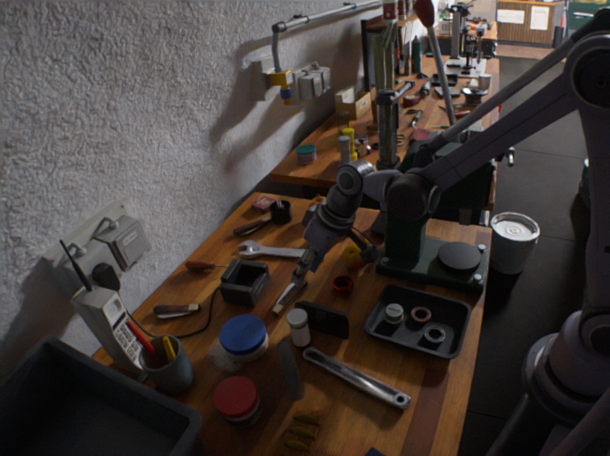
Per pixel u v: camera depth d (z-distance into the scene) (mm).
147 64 705
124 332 601
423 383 588
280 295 792
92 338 776
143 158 798
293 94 1335
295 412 545
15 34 425
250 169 1280
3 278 544
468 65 2136
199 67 854
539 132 3294
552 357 476
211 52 868
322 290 791
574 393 444
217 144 1048
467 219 699
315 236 627
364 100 1619
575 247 1969
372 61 1684
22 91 477
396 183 501
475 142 434
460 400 552
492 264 1922
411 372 608
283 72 1069
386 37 1272
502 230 1841
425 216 709
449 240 877
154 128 808
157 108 791
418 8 568
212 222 1142
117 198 758
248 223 1027
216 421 568
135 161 778
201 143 980
